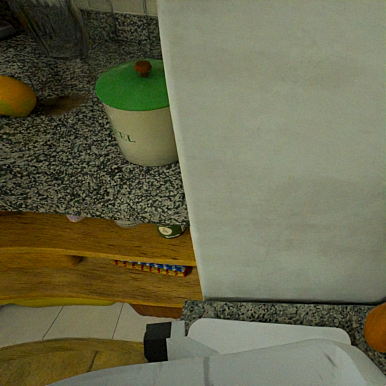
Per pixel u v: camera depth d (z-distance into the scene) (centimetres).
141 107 55.2
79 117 70.7
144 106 55.5
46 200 55.5
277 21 24.5
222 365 9.2
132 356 117.5
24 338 106.5
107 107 56.3
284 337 47.3
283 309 51.8
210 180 35.1
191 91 27.9
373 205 39.6
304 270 48.8
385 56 26.9
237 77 27.3
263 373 9.0
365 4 24.1
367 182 36.8
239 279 49.3
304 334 48.1
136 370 8.6
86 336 108.9
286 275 49.4
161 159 64.8
